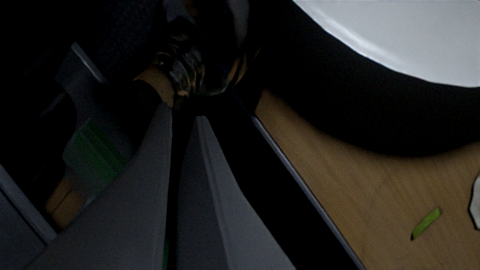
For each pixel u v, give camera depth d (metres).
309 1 0.165
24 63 1.969
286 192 1.589
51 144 1.561
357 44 0.163
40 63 1.716
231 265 0.072
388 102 0.216
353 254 0.285
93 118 1.632
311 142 0.254
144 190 0.078
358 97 0.223
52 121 1.556
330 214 0.275
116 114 1.554
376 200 0.251
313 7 0.165
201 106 1.576
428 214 0.237
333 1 0.167
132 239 0.067
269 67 0.242
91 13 1.598
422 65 0.154
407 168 0.229
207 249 0.083
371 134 0.231
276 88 0.247
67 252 0.060
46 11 1.711
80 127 1.704
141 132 1.545
